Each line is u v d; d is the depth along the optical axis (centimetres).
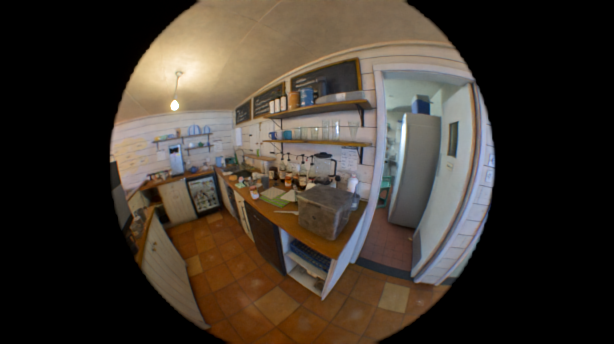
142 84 34.3
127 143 67.4
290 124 135.6
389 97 184.7
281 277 96.9
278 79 130.8
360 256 117.8
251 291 74.4
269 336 29.8
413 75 52.1
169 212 123.3
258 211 91.9
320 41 65.4
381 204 230.7
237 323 35.3
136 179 90.5
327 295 74.2
